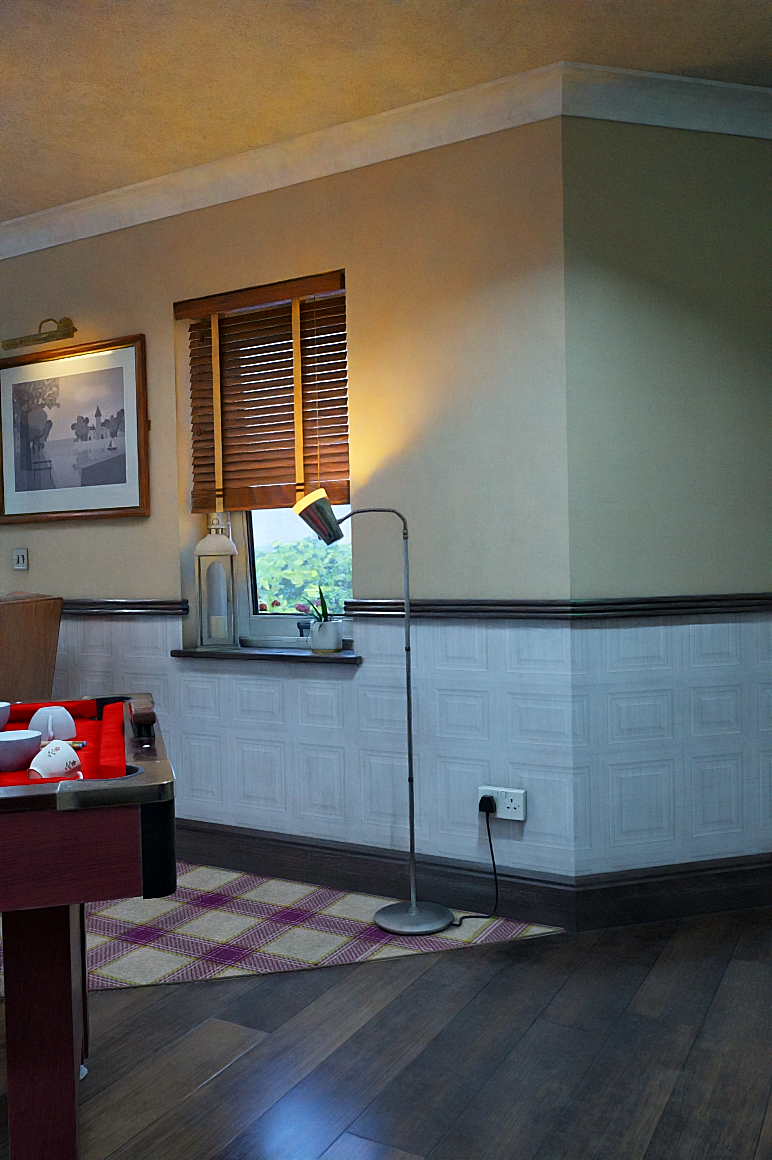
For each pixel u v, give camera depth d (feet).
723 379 9.580
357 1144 5.902
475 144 9.482
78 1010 6.017
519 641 9.421
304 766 10.736
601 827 9.289
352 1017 7.547
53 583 12.626
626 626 9.327
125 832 4.391
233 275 11.006
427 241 9.776
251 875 10.980
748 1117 6.093
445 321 9.705
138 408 11.663
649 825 9.435
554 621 9.237
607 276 9.206
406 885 10.063
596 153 9.152
